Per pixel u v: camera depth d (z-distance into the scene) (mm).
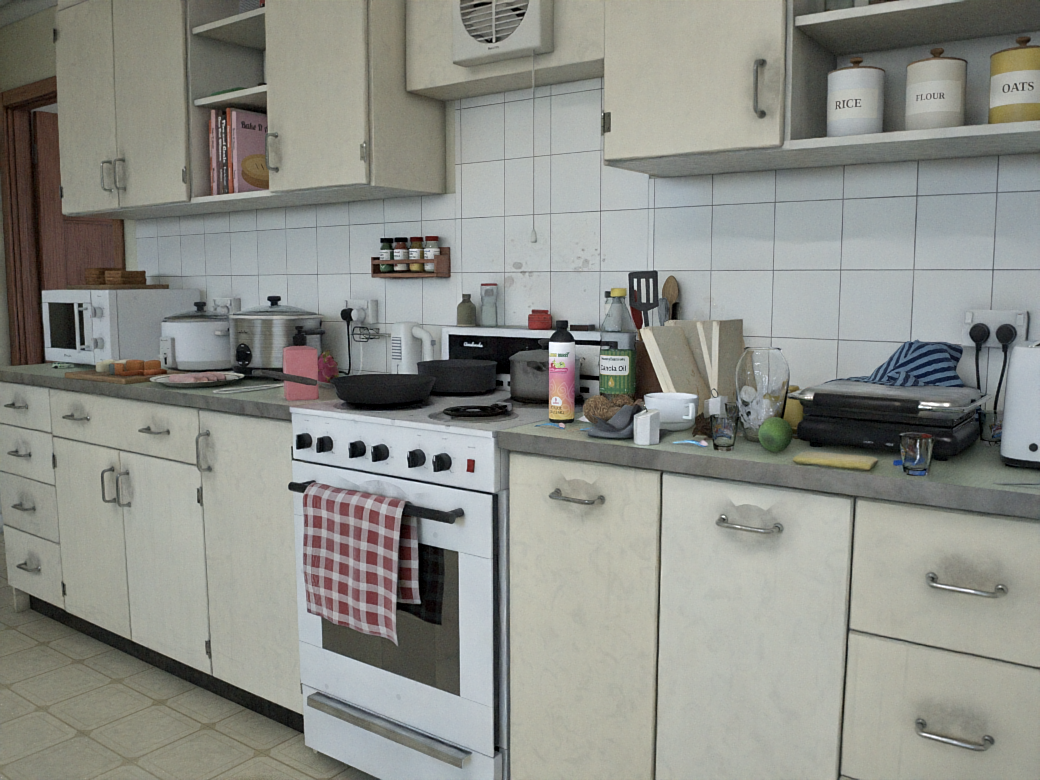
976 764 1303
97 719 2407
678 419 1723
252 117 2765
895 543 1344
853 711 1406
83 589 2830
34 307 4220
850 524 1383
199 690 2593
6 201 4094
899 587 1346
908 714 1355
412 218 2633
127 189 2963
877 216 1871
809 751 1456
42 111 4132
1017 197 1712
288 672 2244
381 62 2310
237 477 2285
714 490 1512
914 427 1451
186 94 2744
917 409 1385
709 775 1569
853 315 1921
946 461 1435
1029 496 1211
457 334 2473
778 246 2002
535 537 1743
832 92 1683
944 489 1276
